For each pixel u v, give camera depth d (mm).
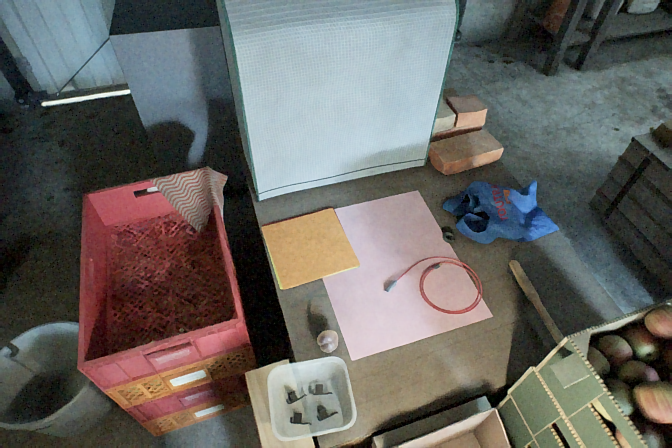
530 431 974
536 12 3178
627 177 2010
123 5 1687
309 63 1142
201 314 1401
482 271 1301
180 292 1446
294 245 1333
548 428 903
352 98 1269
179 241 1460
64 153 2395
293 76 1152
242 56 1061
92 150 2417
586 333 793
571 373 768
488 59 3173
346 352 1127
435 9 1155
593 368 781
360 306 1212
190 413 1454
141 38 1571
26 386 1477
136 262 1402
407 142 1475
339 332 1162
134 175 2303
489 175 1567
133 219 1516
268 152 1313
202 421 1536
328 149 1395
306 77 1167
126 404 1264
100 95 2747
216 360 1230
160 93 1749
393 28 1139
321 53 1134
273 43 1069
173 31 1580
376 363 1111
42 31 2418
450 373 1100
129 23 1597
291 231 1367
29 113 2609
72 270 1916
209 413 1528
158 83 1715
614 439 740
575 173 2422
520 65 3136
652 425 742
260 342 1733
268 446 980
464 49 3253
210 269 1397
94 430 1505
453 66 3094
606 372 786
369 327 1172
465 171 1576
